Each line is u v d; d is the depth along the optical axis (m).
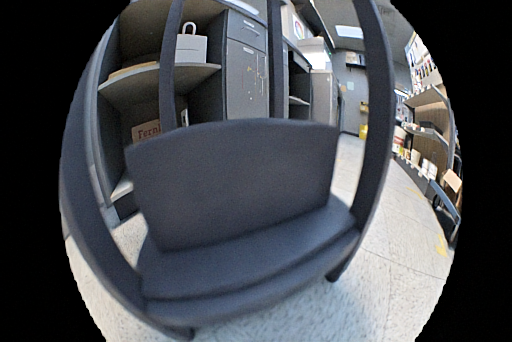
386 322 0.073
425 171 0.407
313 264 0.115
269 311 0.174
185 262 0.101
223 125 0.088
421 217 0.246
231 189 0.109
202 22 0.389
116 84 0.157
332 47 2.101
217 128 0.087
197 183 0.096
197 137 0.083
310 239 0.128
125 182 0.345
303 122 0.112
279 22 0.220
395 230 0.264
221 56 0.468
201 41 0.408
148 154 0.071
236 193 0.112
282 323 0.153
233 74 0.535
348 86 2.971
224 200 0.110
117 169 0.367
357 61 2.326
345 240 0.134
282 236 0.134
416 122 0.633
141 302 0.053
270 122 0.100
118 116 0.391
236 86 0.575
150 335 0.075
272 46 0.256
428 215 0.224
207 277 0.092
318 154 0.133
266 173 0.117
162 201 0.088
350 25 1.212
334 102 1.478
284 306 0.180
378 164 0.106
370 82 0.085
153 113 0.667
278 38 0.246
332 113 1.445
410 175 0.670
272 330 0.144
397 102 1.822
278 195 0.131
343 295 0.173
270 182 0.122
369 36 0.051
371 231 0.295
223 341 0.122
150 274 0.078
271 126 0.102
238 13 0.375
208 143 0.088
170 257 0.101
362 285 0.174
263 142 0.105
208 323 0.080
